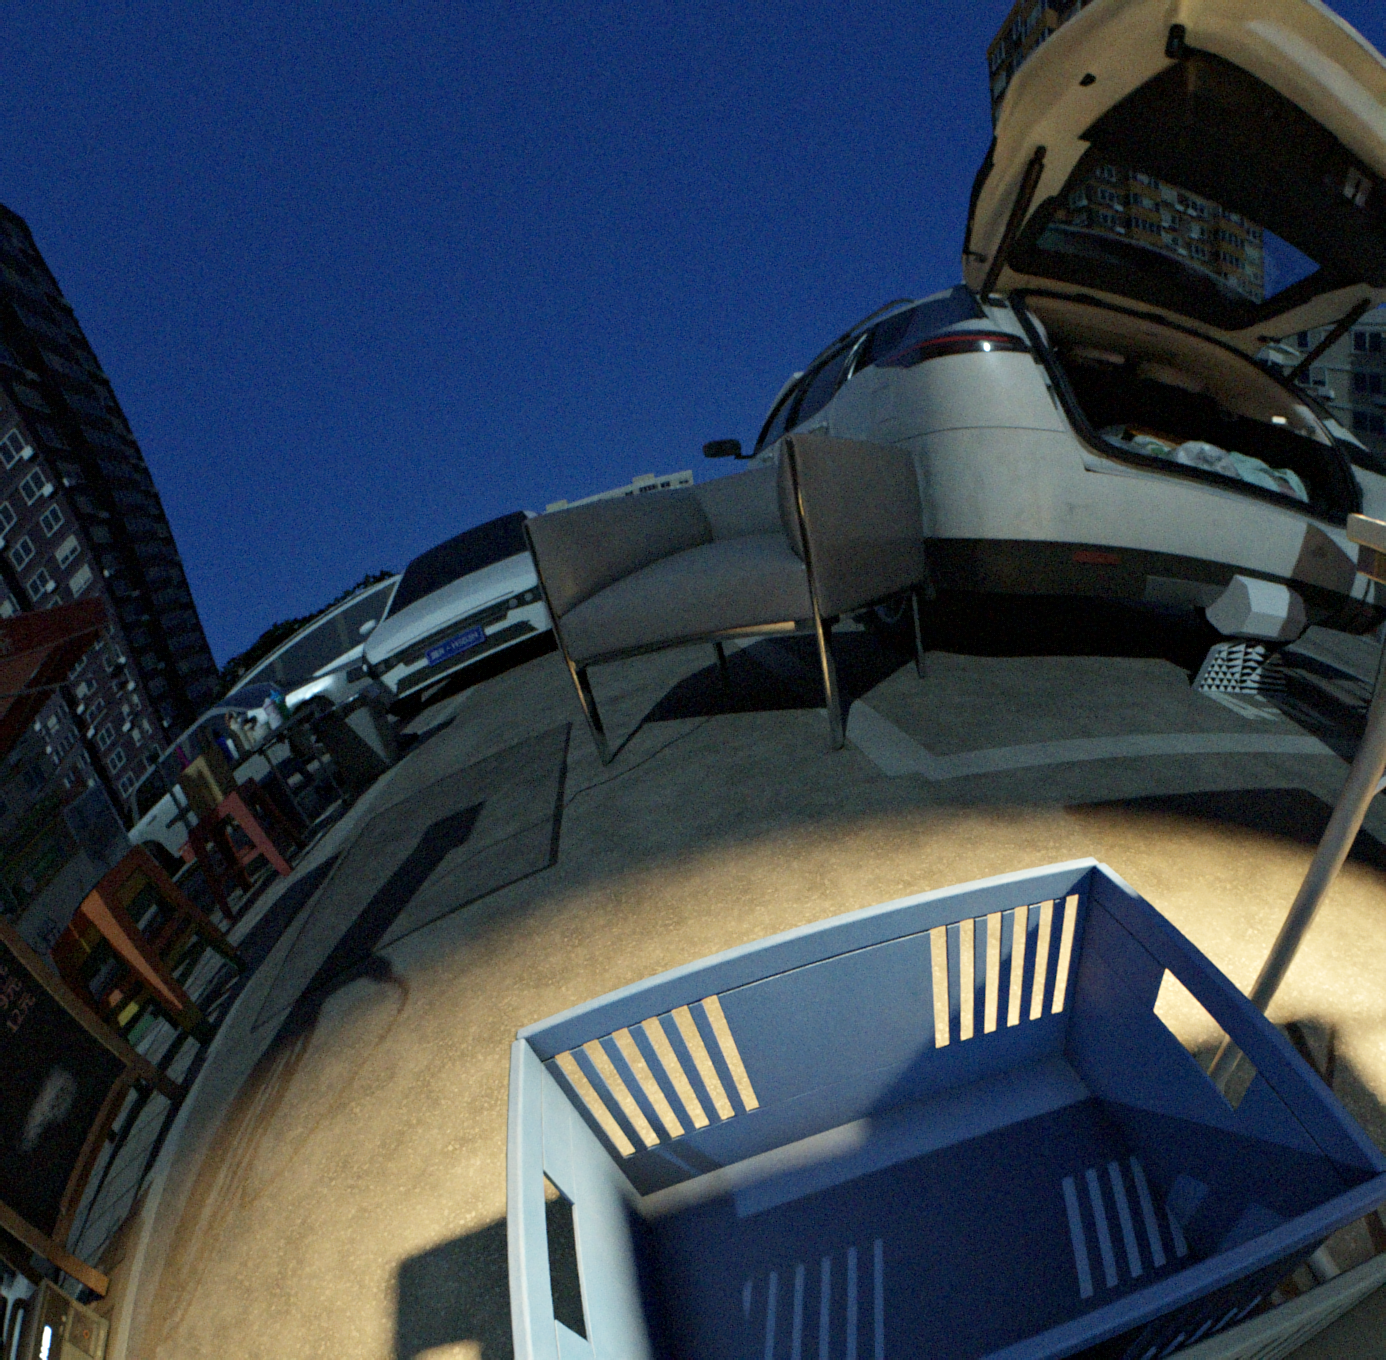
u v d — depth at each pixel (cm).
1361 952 73.7
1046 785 101.8
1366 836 92.0
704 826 103.7
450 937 96.5
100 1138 66.2
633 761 131.3
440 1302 58.1
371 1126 73.2
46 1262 67.2
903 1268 54.6
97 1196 81.4
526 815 122.8
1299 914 40.3
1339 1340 34.8
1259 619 112.6
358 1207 66.0
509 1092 38.3
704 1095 52.9
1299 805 97.8
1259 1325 26.3
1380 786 30.2
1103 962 50.5
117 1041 70.0
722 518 102.2
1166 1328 37.0
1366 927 76.7
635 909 90.7
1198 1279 27.8
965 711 127.4
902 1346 51.1
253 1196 70.1
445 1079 75.7
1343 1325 34.2
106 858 115.2
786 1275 55.2
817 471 66.1
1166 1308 28.4
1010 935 49.6
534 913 95.3
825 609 90.7
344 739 178.3
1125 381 77.6
